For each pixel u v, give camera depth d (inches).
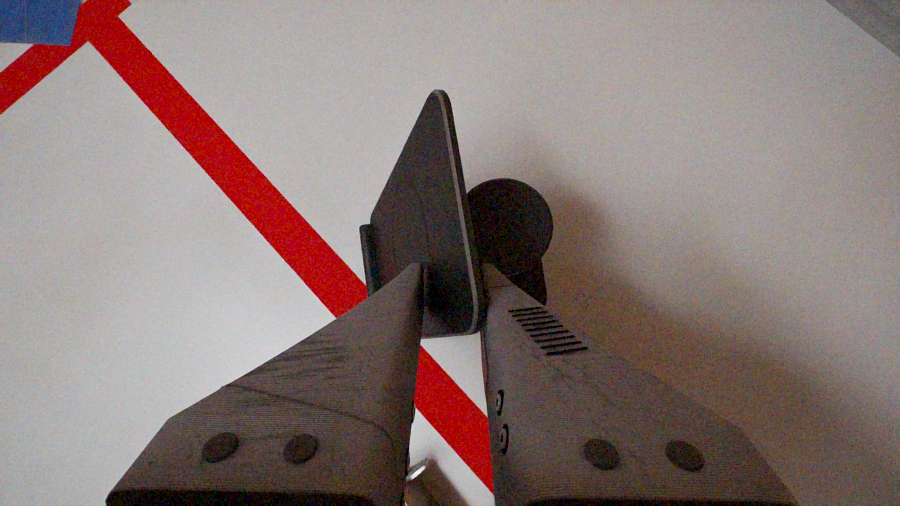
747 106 8.64
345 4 9.52
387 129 9.00
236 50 9.49
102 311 8.74
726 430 2.29
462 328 3.99
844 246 8.11
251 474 2.05
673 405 2.47
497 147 8.80
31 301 8.86
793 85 8.65
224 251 8.79
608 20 9.10
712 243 8.26
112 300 8.76
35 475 8.30
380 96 9.13
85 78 9.60
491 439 3.22
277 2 9.62
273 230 8.79
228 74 9.41
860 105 8.51
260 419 2.36
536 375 2.75
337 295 8.51
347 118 9.09
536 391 2.59
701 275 8.17
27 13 9.90
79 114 9.47
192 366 8.46
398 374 2.86
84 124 9.42
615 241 8.37
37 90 9.62
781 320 7.97
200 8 9.71
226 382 8.37
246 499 2.00
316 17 9.51
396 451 2.52
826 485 7.50
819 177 8.34
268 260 8.71
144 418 8.35
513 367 2.86
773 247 8.18
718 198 8.38
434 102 4.12
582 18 9.14
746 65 8.77
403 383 2.92
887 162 8.31
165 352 8.53
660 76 8.84
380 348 3.06
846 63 8.66
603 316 8.16
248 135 9.16
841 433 7.61
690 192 8.43
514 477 2.16
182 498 2.01
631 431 2.28
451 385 8.11
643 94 8.80
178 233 8.91
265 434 2.26
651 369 7.96
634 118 8.73
